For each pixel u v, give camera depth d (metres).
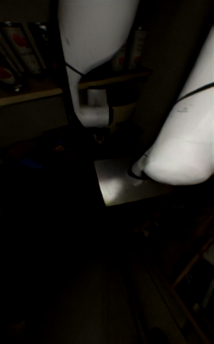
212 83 0.068
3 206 0.667
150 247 0.473
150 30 0.348
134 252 0.489
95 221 0.593
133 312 0.263
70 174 1.020
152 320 0.245
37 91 0.278
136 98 0.454
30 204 0.731
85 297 0.268
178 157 0.111
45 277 0.493
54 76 0.309
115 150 1.176
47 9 0.273
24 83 0.300
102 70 0.389
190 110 0.090
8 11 0.249
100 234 0.619
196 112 0.087
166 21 0.309
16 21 0.265
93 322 0.204
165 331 0.219
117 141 0.650
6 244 0.464
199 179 0.113
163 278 0.264
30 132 0.575
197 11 0.262
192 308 0.229
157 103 0.506
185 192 0.665
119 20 0.110
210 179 0.546
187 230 0.437
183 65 0.348
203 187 0.624
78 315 0.234
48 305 0.313
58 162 0.540
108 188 0.453
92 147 0.607
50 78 0.328
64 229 1.045
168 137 0.119
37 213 0.672
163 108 0.501
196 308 0.228
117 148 1.091
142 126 0.692
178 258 0.301
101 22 0.109
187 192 0.677
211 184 0.564
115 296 0.256
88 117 0.300
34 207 0.721
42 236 0.572
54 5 0.273
